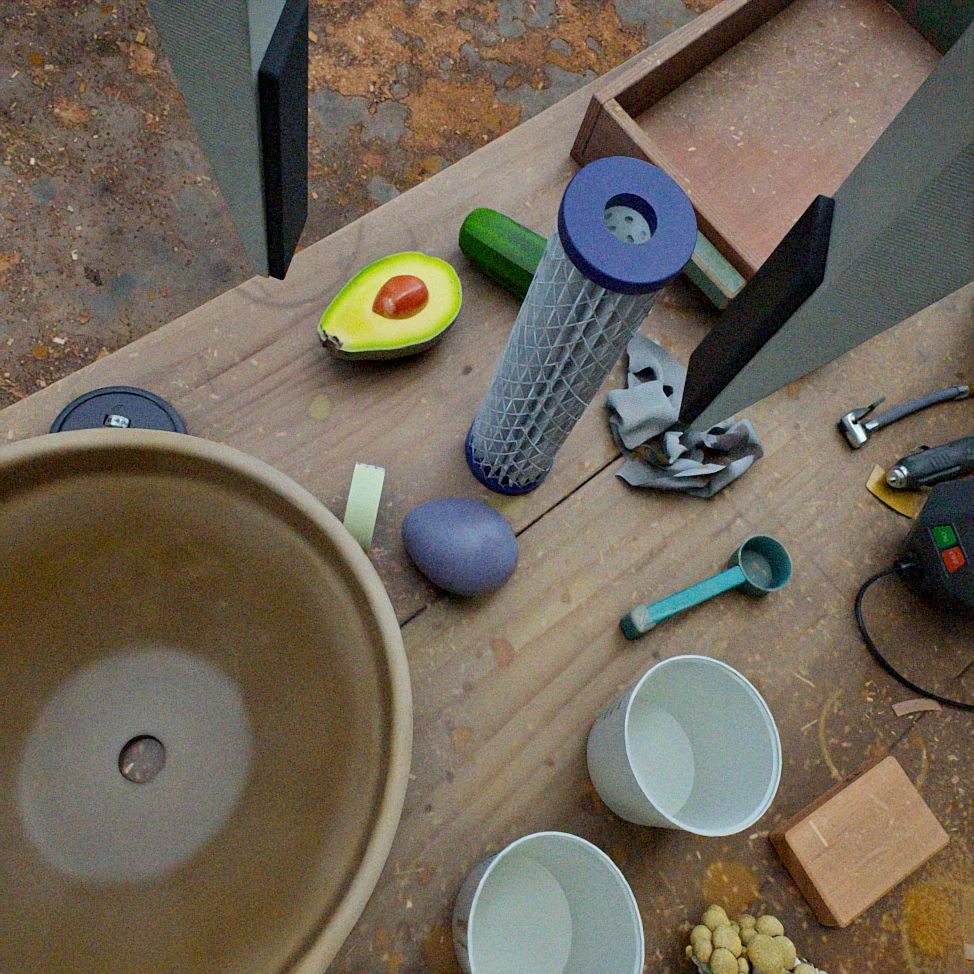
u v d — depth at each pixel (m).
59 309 1.524
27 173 1.596
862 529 0.670
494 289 0.682
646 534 0.636
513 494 0.623
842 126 0.788
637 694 0.577
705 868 0.566
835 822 0.567
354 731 0.475
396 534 0.601
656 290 0.409
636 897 0.553
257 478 0.462
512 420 0.561
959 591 0.594
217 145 0.098
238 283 1.604
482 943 0.526
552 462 0.631
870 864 0.562
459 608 0.592
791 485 0.672
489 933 0.528
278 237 0.110
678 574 0.631
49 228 1.570
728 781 0.539
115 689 0.527
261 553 0.501
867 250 0.086
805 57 0.807
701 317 0.709
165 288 1.573
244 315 0.634
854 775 0.593
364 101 1.790
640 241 0.431
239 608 0.525
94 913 0.479
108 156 1.638
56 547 0.490
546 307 0.454
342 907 0.403
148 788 0.514
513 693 0.580
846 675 0.628
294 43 0.092
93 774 0.511
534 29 1.935
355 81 1.801
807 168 0.766
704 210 0.665
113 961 0.455
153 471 0.478
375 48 1.837
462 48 1.881
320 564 0.484
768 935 0.502
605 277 0.398
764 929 0.519
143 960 0.455
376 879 0.410
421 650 0.578
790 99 0.788
